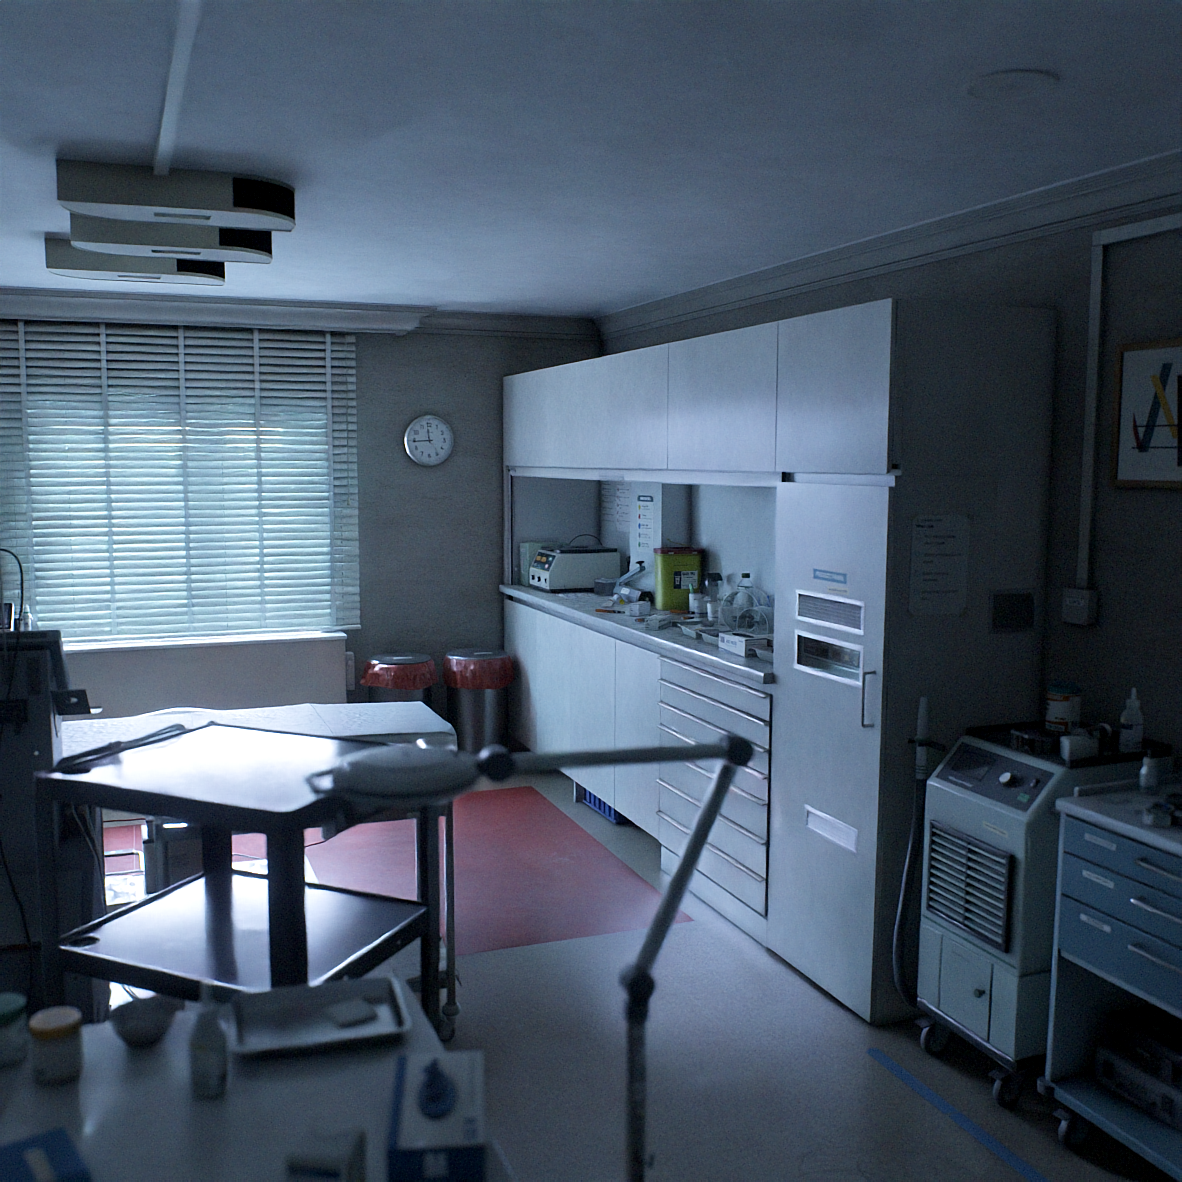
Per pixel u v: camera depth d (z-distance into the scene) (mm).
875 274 4416
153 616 6103
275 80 2519
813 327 3732
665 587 5694
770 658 4260
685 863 1867
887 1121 3084
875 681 3511
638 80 2519
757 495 5267
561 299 6035
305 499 6328
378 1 2079
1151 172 3142
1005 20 2150
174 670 6059
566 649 5941
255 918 2721
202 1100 1705
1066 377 3552
